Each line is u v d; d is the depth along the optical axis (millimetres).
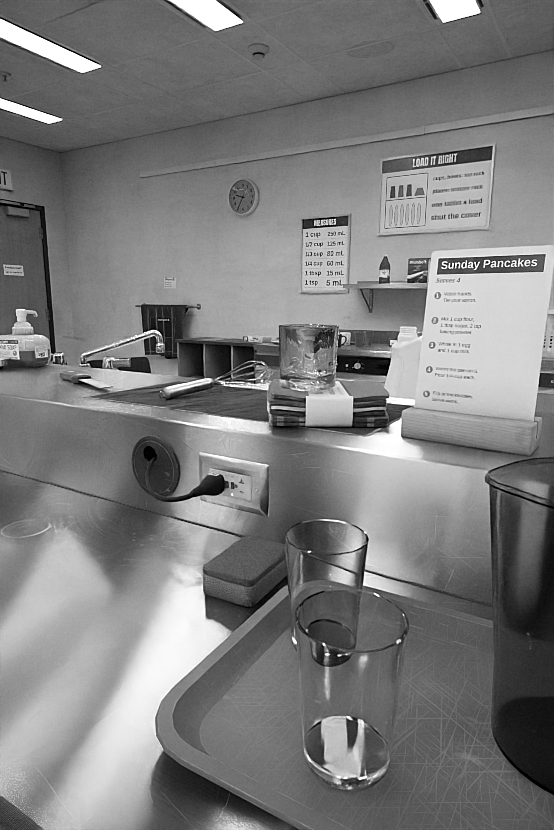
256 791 328
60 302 5920
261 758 374
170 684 451
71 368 1345
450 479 570
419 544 601
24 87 3979
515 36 3176
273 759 374
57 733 400
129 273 5502
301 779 358
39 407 920
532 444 599
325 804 341
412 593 594
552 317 3113
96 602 572
